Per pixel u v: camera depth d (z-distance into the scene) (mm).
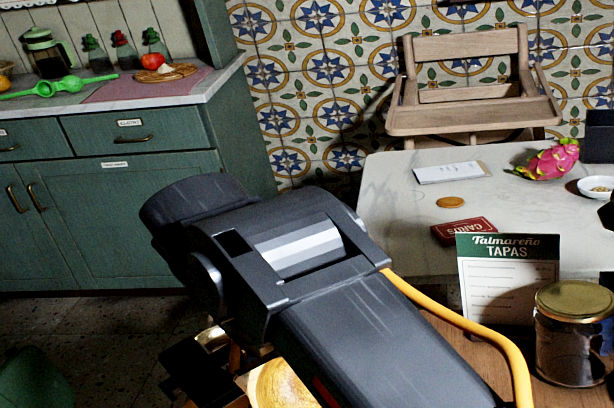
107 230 2224
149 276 2322
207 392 464
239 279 298
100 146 2019
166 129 1951
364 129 2368
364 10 2114
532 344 966
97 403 1978
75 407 1975
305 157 2471
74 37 2278
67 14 2231
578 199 1342
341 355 280
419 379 276
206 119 1938
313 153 2456
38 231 2263
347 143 2411
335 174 2498
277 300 287
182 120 1926
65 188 2140
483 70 2180
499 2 2044
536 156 1415
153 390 1996
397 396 271
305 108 2349
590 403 859
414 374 277
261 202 331
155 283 2337
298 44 2211
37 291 2531
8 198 2197
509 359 274
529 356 951
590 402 861
